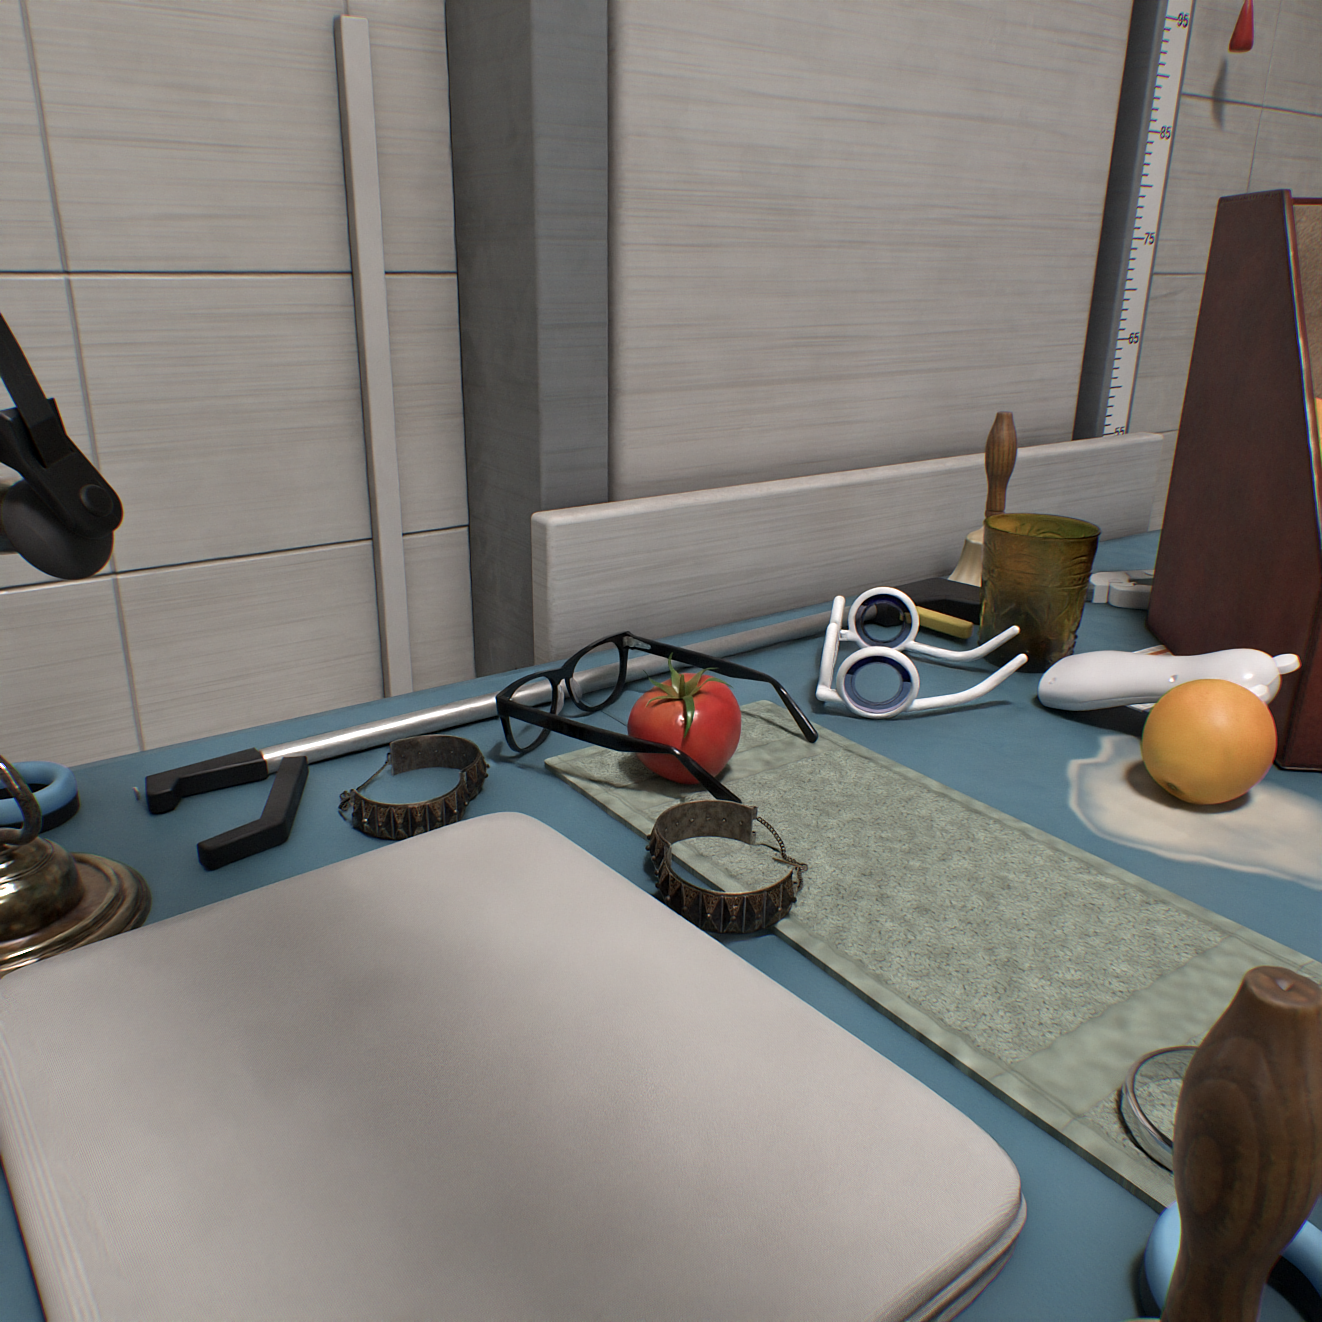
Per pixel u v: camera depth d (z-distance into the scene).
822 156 0.902
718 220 0.862
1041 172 1.056
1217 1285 0.212
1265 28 1.380
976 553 0.947
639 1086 0.365
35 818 0.453
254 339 0.800
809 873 0.526
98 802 0.593
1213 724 0.578
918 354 1.031
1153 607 0.876
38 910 0.462
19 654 0.771
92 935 0.464
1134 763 0.655
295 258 0.800
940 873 0.527
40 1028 0.388
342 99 0.780
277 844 0.551
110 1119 0.348
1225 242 0.768
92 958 0.427
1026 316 1.103
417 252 0.850
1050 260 1.100
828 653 0.713
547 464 0.820
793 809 0.586
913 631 0.813
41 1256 0.307
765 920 0.479
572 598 0.825
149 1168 0.330
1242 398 0.726
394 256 0.841
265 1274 0.296
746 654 0.826
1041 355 1.134
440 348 0.883
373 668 0.929
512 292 0.805
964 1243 0.311
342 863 0.496
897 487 0.993
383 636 0.915
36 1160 0.335
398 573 0.899
